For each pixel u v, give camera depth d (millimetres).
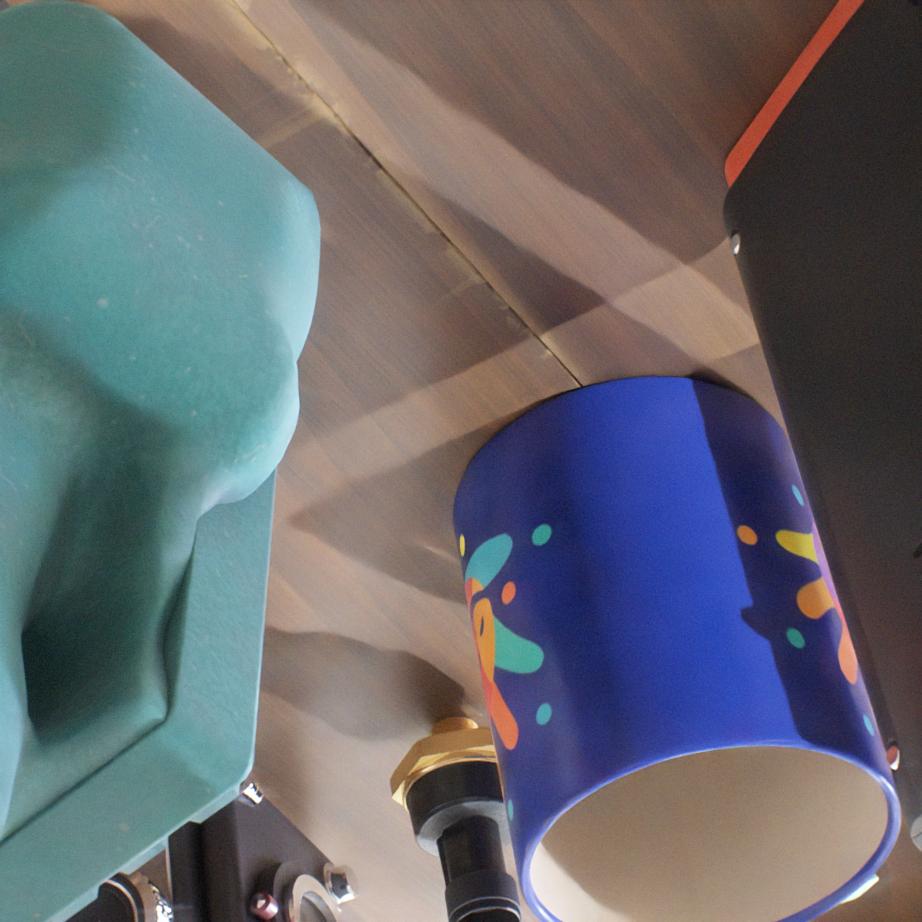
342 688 643
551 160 518
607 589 533
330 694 644
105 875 128
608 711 516
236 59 487
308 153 507
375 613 622
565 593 538
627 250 540
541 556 548
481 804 634
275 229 141
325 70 492
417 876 715
